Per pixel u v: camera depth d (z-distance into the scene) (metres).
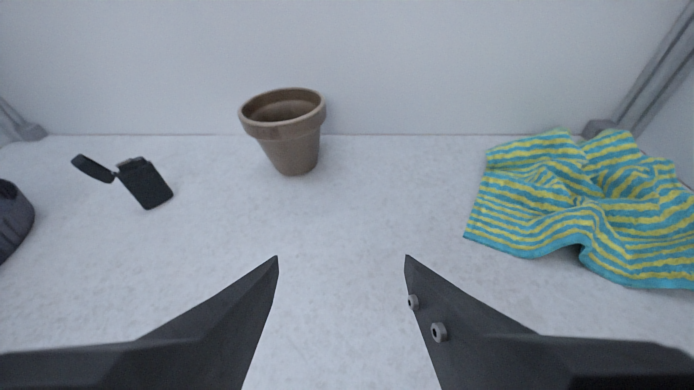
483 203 0.309
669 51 0.321
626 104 0.369
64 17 0.376
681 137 0.326
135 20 0.369
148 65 0.412
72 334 0.229
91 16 0.372
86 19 0.375
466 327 0.073
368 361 0.200
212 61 0.398
